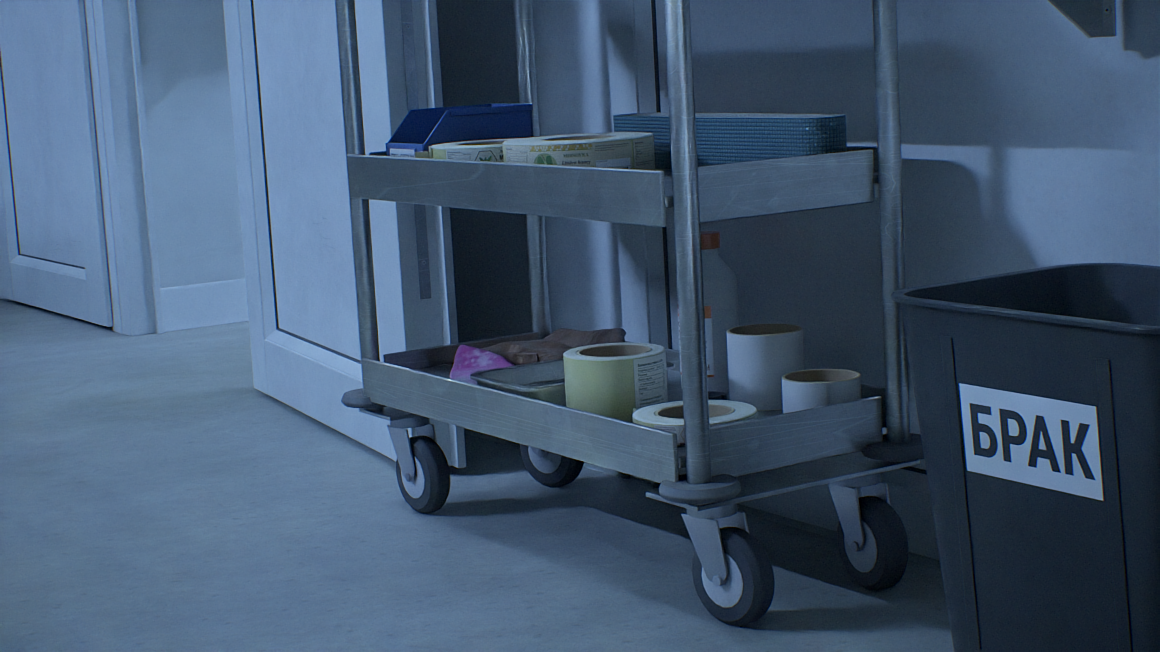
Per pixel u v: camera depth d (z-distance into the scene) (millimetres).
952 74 2121
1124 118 1929
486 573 2278
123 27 4263
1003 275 1844
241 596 2240
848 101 2269
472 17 2964
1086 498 1604
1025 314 1608
